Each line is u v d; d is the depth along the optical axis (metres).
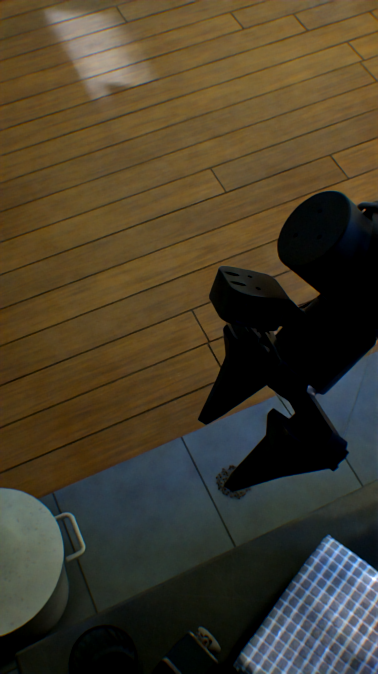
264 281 0.535
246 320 0.515
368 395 1.714
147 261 1.956
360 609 0.746
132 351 1.805
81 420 1.707
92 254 1.974
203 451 1.649
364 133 2.196
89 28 2.513
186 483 1.609
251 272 0.543
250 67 2.377
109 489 1.607
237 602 0.819
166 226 2.021
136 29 2.502
